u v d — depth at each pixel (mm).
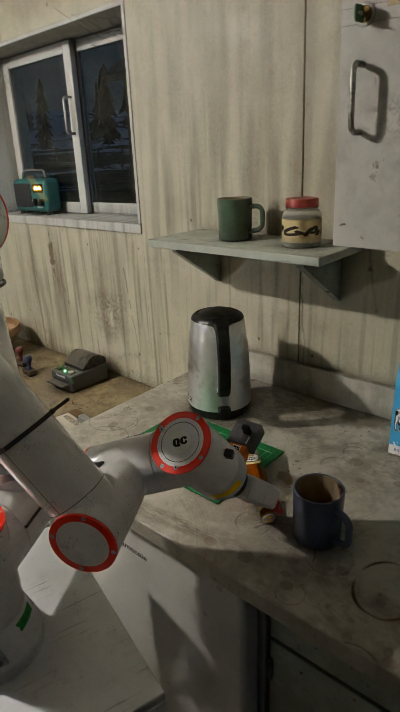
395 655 636
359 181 852
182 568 909
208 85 1257
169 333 1637
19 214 2041
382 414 1198
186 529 876
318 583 753
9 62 1956
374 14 754
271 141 1191
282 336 1345
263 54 1136
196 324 1171
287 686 900
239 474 692
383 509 900
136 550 1000
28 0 1598
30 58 1864
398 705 735
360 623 684
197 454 606
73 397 1722
